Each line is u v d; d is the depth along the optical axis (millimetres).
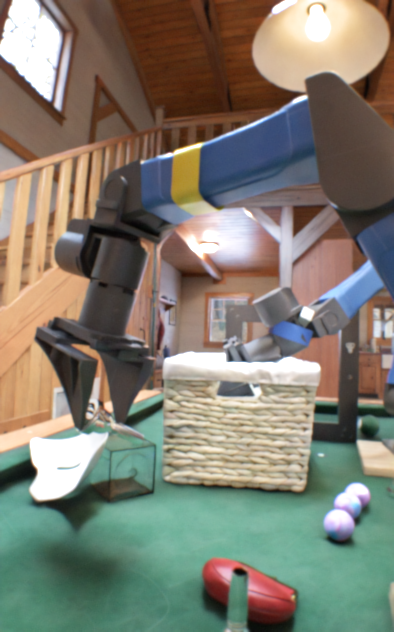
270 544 405
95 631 254
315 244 3769
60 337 387
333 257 3712
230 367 576
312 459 736
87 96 4359
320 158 255
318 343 3666
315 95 261
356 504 456
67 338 389
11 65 2991
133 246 392
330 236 5308
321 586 323
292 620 276
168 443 592
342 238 5372
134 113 5780
